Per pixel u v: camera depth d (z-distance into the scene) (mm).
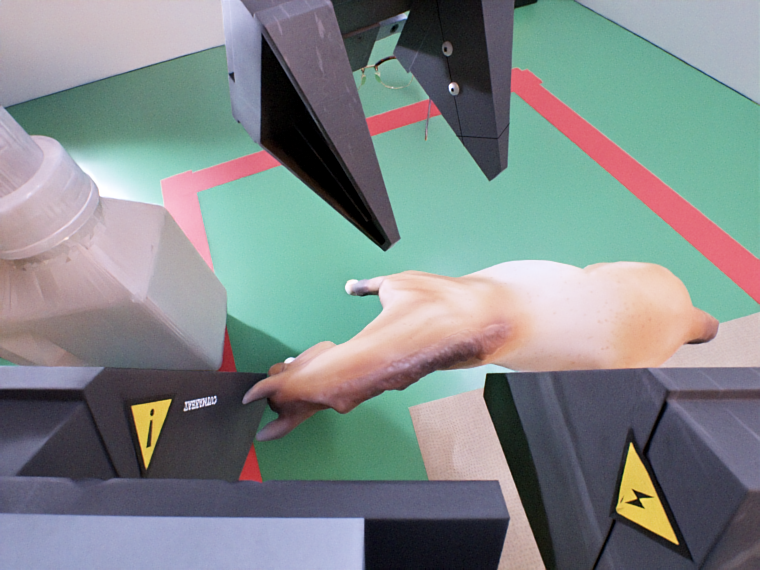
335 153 143
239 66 144
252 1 117
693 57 513
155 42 626
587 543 74
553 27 606
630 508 62
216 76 606
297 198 436
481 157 203
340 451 284
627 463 62
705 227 368
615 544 66
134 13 588
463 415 290
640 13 557
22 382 55
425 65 199
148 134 533
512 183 422
